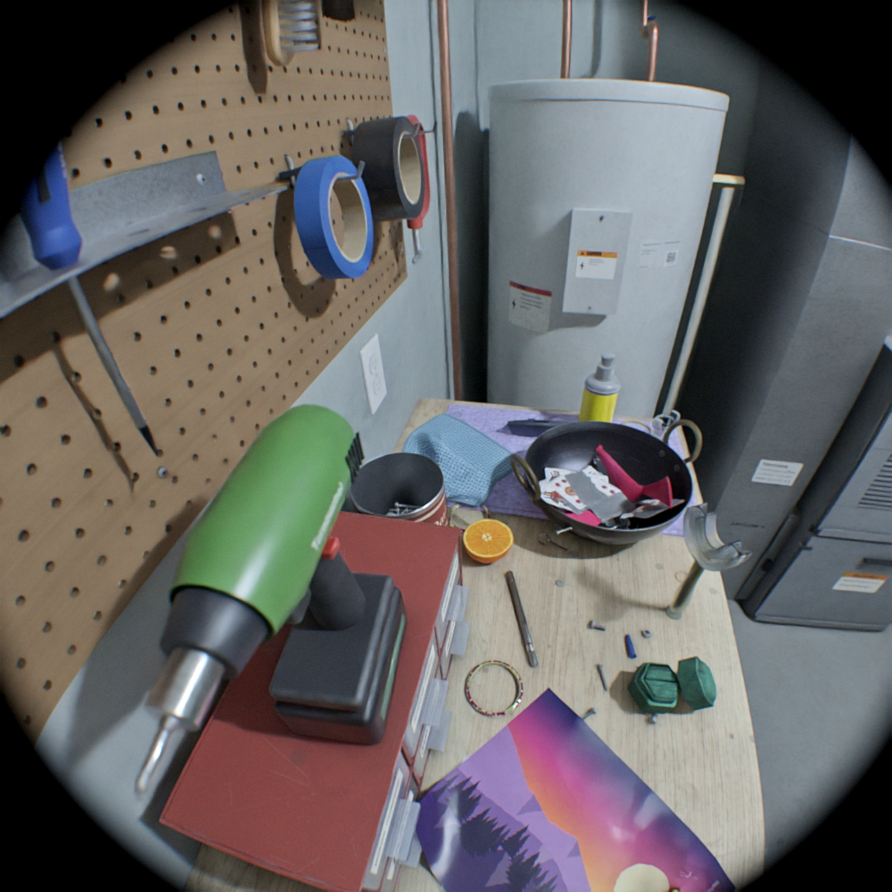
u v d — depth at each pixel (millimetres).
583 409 844
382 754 319
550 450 760
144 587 318
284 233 403
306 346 470
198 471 335
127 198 235
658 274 994
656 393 1294
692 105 766
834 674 1307
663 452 711
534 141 874
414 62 709
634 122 781
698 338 1649
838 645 1384
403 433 897
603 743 454
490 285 1240
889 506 1063
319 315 488
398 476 664
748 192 1199
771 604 1403
